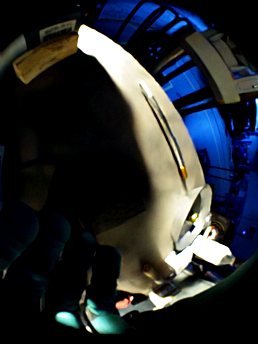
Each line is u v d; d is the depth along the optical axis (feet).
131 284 0.455
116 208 0.355
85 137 0.300
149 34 1.813
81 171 0.298
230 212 21.949
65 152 0.276
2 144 0.167
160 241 0.500
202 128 6.542
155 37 1.546
